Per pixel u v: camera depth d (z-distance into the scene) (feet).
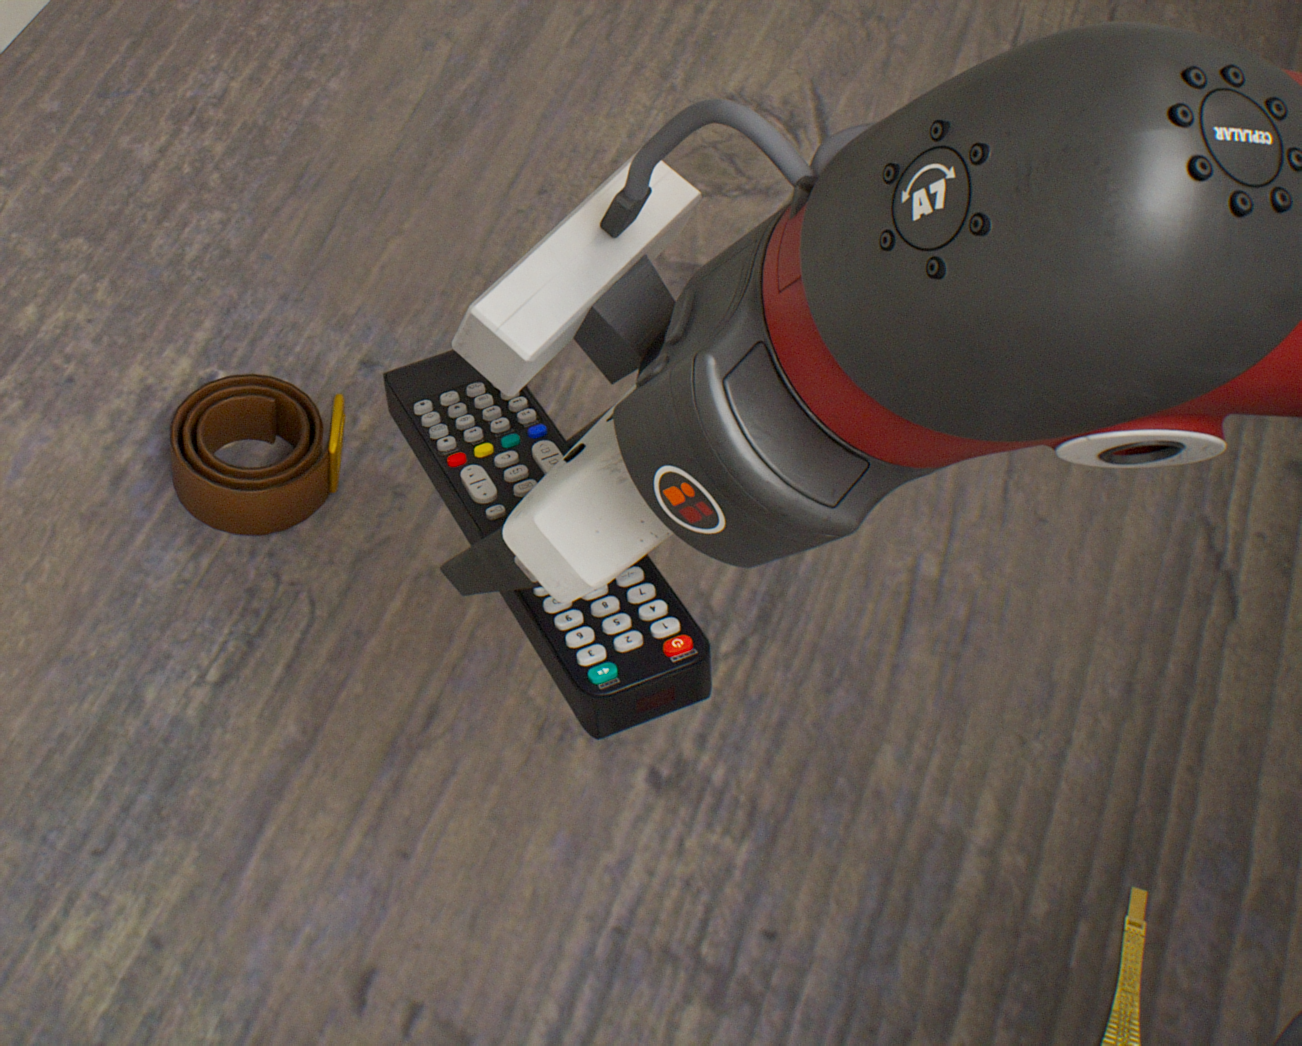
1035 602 3.287
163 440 3.514
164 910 2.896
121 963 2.839
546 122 4.116
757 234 1.906
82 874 2.935
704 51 4.281
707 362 1.805
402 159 4.033
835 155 1.852
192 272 3.804
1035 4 4.405
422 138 4.078
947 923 2.892
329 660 3.197
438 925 2.883
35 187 3.966
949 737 3.107
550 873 2.942
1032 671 3.193
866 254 1.676
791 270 1.796
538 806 3.018
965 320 1.602
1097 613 3.272
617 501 2.087
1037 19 4.368
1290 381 1.626
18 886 2.921
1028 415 1.631
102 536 3.366
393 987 2.818
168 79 4.202
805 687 3.169
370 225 3.898
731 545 1.884
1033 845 2.979
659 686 2.252
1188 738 3.110
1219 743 3.104
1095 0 4.417
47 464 3.474
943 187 1.606
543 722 3.120
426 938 2.869
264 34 4.310
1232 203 1.505
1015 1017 2.794
